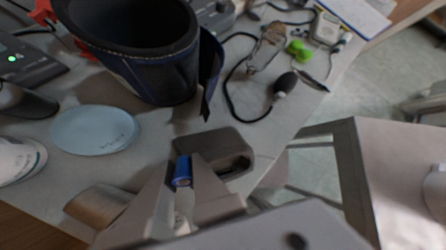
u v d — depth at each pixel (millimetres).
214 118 242
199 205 68
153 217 70
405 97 1831
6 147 140
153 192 87
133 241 58
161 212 78
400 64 2024
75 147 161
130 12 144
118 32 154
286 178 887
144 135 210
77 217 138
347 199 268
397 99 1781
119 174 189
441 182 254
